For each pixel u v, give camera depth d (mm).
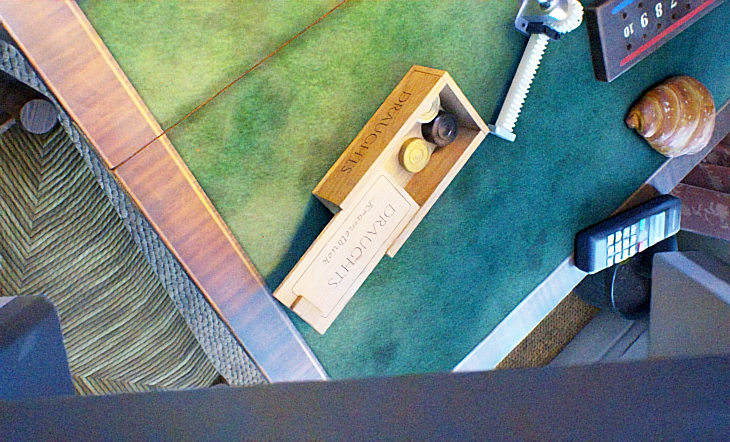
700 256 115
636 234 871
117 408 56
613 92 820
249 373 1555
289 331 667
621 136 848
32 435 53
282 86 597
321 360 696
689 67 882
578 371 56
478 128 671
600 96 810
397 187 638
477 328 803
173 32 538
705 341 103
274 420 53
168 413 54
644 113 823
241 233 613
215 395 56
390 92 656
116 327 866
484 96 718
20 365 108
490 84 718
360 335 714
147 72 535
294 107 608
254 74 581
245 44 570
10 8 477
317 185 640
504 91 730
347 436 50
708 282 104
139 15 521
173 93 550
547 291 851
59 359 121
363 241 634
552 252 837
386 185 631
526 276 824
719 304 98
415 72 654
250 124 591
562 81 771
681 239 2162
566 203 827
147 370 902
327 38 607
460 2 671
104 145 533
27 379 110
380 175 625
